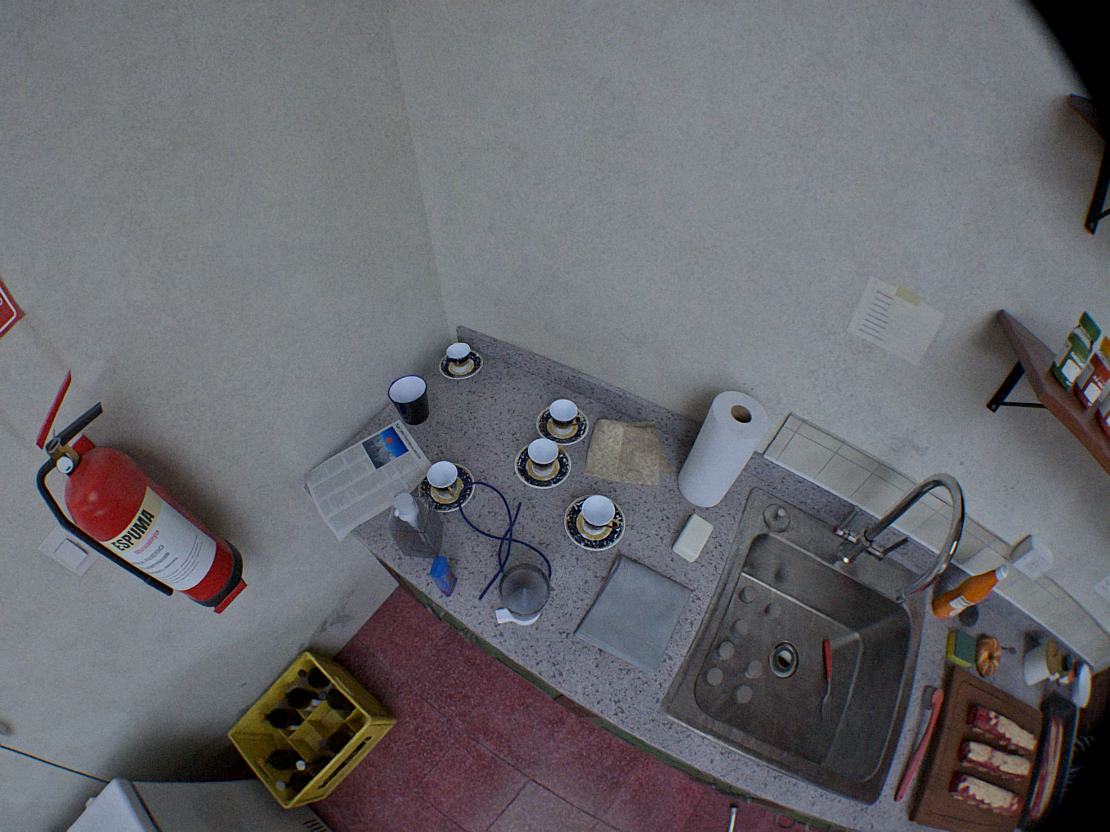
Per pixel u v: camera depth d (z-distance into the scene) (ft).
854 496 1.945
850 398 1.678
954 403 1.137
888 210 0.993
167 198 1.471
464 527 2.579
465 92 1.991
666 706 1.666
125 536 1.478
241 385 2.342
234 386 2.301
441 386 3.475
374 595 4.868
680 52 1.176
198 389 2.093
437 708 4.149
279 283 2.267
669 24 1.098
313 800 3.122
